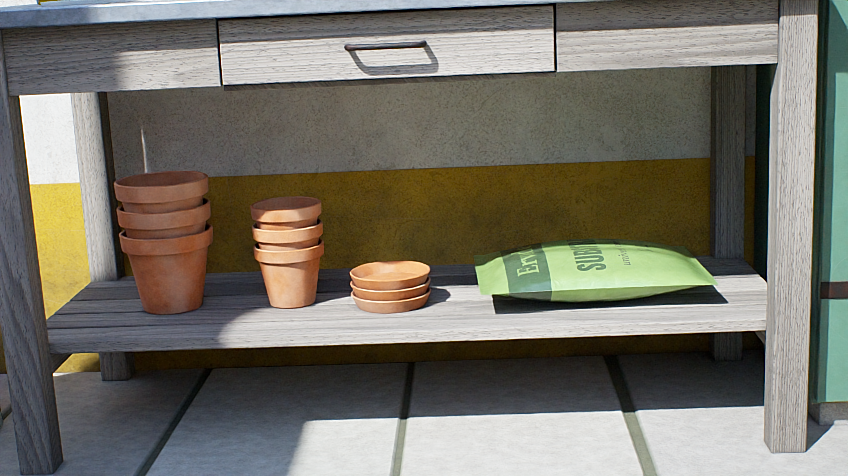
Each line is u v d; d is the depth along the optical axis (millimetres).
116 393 2493
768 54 1900
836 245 2036
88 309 2309
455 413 2296
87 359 2646
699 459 2033
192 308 2262
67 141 2540
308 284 2245
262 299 2324
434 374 2521
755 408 2248
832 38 1959
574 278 2127
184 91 2508
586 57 1910
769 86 2345
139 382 2555
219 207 2559
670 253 2244
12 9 1884
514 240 2555
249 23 1910
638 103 2484
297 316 2199
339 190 2543
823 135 2005
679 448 2083
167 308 2239
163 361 2642
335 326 2127
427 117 2505
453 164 2525
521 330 2073
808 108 1907
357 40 1911
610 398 2335
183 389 2499
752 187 2513
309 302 2261
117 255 2522
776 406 2022
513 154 2517
